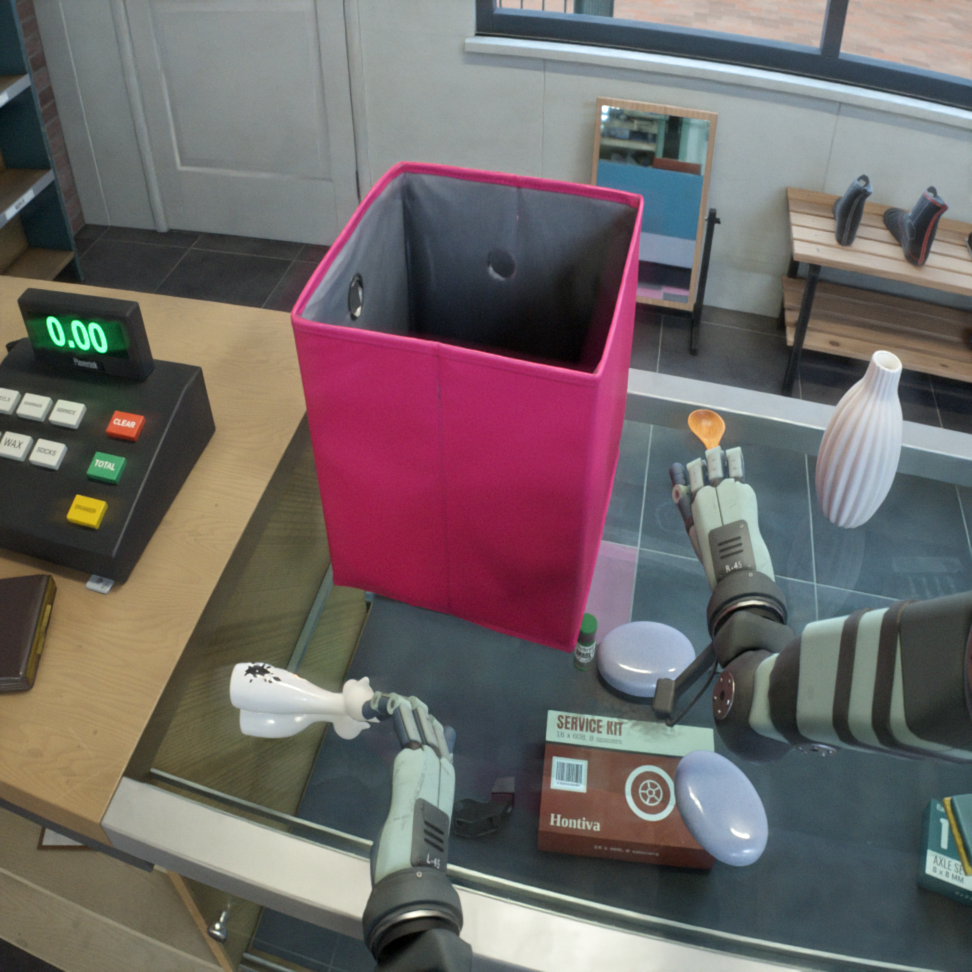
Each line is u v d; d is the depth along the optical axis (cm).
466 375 64.6
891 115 239.8
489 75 267.8
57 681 77.3
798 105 246.8
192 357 111.9
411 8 260.7
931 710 35.1
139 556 87.6
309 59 279.9
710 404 104.4
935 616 36.2
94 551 83.4
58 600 84.0
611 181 261.5
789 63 243.8
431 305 93.9
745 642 59.2
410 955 46.6
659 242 266.0
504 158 283.7
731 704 56.4
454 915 48.4
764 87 242.1
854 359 275.3
